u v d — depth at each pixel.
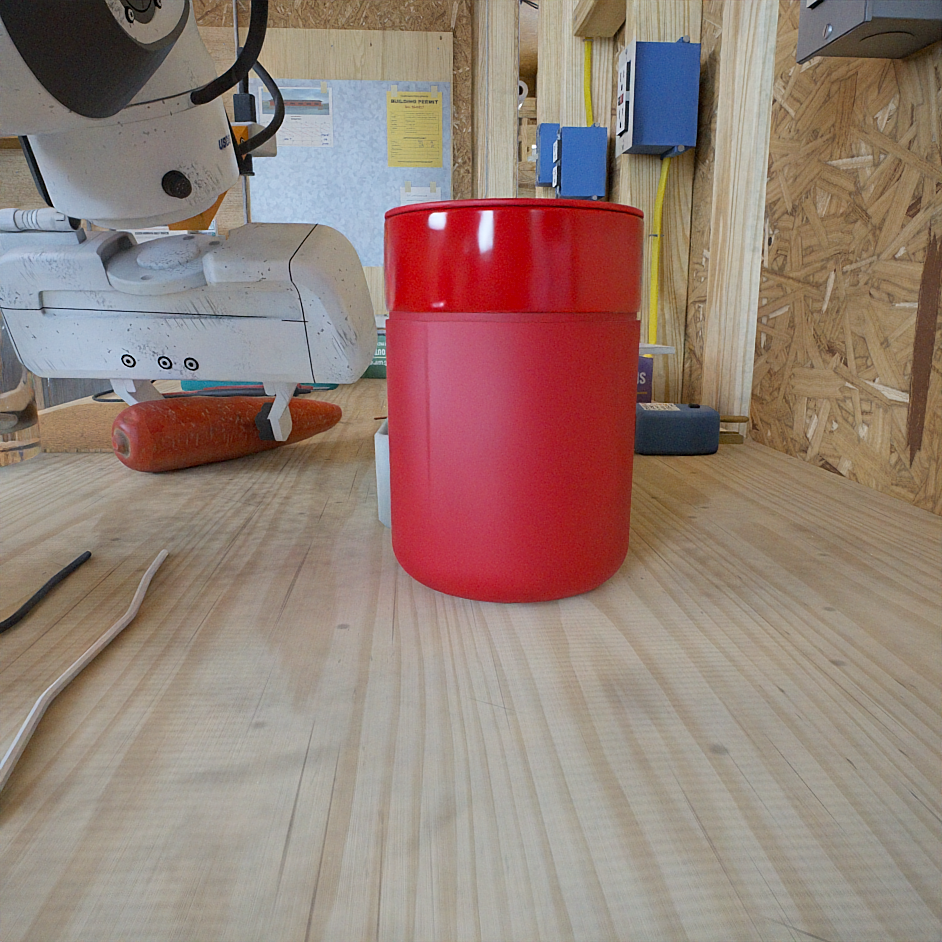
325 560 0.290
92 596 0.253
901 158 0.379
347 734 0.172
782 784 0.154
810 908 0.122
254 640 0.221
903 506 0.368
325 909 0.122
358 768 0.160
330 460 0.474
